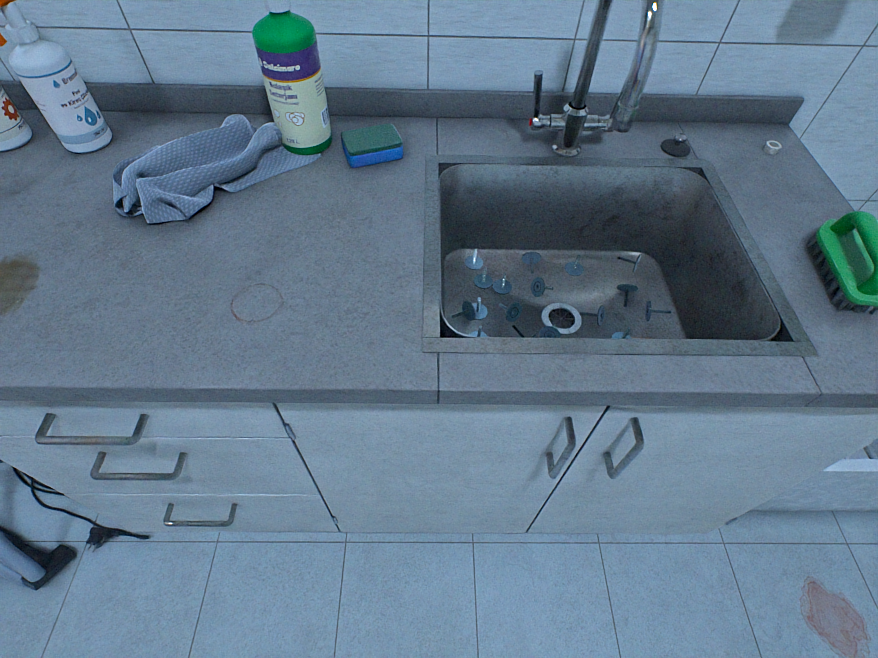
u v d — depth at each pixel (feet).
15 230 2.399
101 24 2.688
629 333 2.906
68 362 1.960
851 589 4.052
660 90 2.991
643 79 1.887
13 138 2.748
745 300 2.395
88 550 4.010
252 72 2.898
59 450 2.561
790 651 3.784
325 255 2.345
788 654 3.772
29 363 1.953
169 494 3.145
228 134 2.659
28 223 2.430
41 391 1.924
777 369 2.015
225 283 2.226
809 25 2.700
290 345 2.032
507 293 3.067
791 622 3.901
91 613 3.832
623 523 3.707
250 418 2.266
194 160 2.623
